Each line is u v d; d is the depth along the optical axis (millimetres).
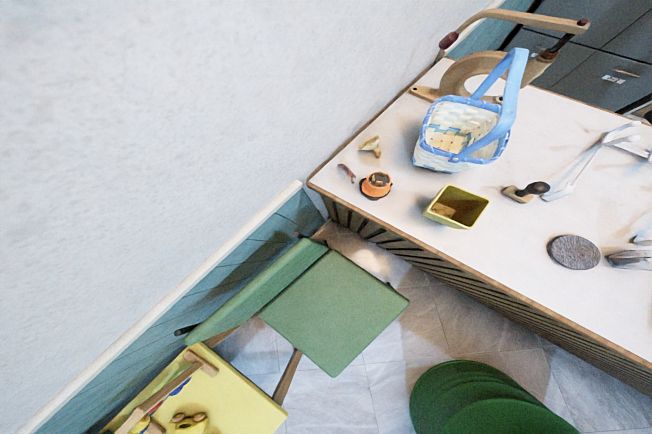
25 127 141
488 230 478
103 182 201
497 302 791
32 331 266
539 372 1121
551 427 734
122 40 145
